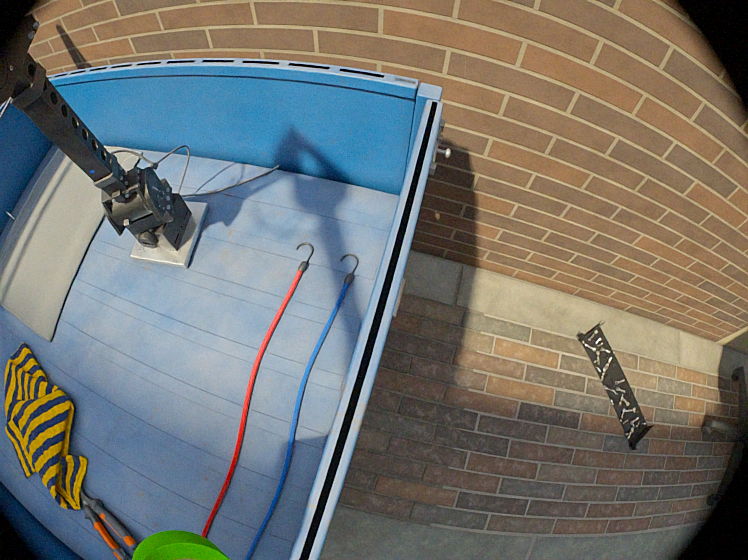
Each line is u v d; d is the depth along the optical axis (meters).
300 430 0.554
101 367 0.585
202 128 0.680
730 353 1.059
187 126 0.682
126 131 0.736
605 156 0.631
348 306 0.631
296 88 0.537
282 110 0.591
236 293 0.639
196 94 0.589
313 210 0.700
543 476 0.961
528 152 0.714
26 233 0.699
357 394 0.326
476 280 1.209
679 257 0.782
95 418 0.547
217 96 0.586
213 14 0.574
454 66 0.586
